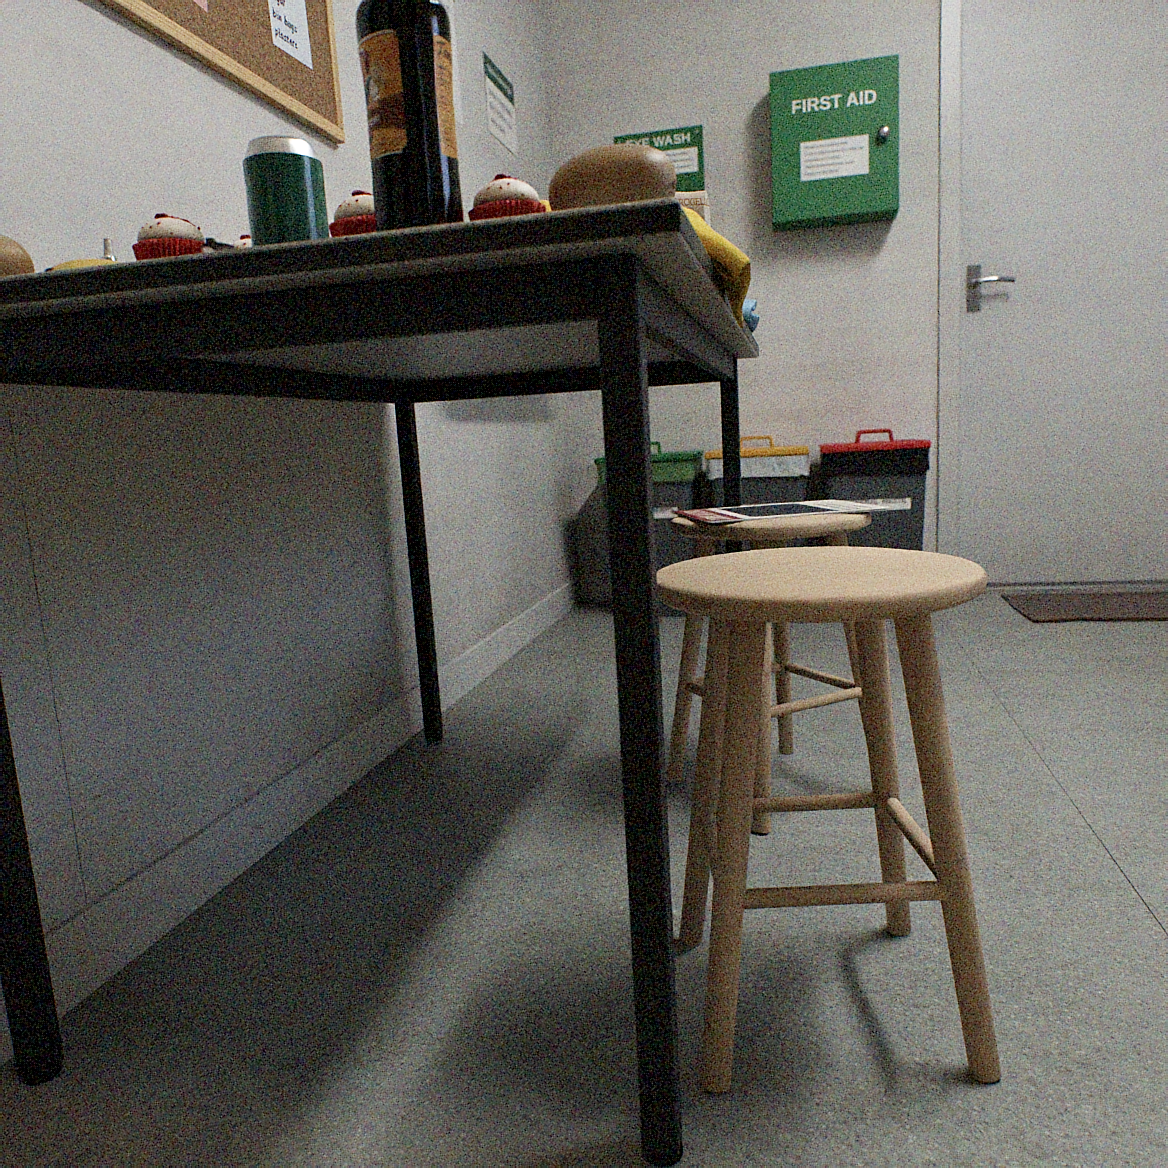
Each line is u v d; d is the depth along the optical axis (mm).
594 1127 791
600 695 2108
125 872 1104
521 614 2642
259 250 648
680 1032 909
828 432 3065
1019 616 2671
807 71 2760
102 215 1087
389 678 1812
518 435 2665
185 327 716
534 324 665
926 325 2941
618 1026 924
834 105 2760
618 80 3023
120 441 1109
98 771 1065
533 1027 930
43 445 996
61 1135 818
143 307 721
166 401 1191
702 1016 932
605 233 592
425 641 1811
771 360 3067
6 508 949
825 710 1902
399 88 637
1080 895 1121
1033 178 2940
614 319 635
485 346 1180
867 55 2846
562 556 3124
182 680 1211
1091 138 2885
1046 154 2920
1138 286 2926
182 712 1210
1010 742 1655
